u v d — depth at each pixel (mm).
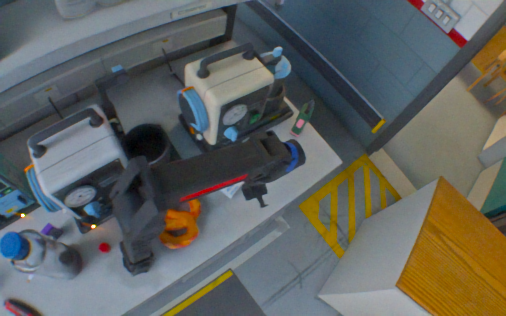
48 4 512
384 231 1395
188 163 390
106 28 502
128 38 847
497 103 3045
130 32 533
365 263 1315
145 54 906
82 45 476
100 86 548
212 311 1416
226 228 775
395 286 920
